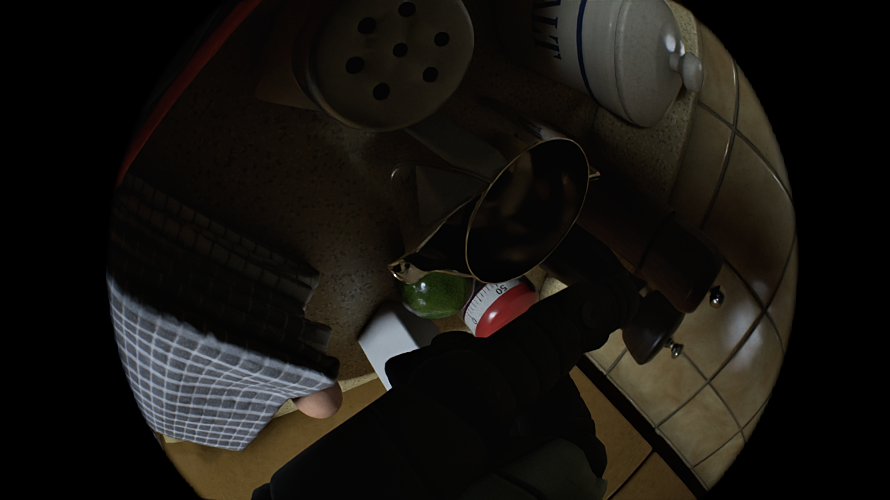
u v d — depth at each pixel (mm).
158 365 85
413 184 117
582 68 128
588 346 71
